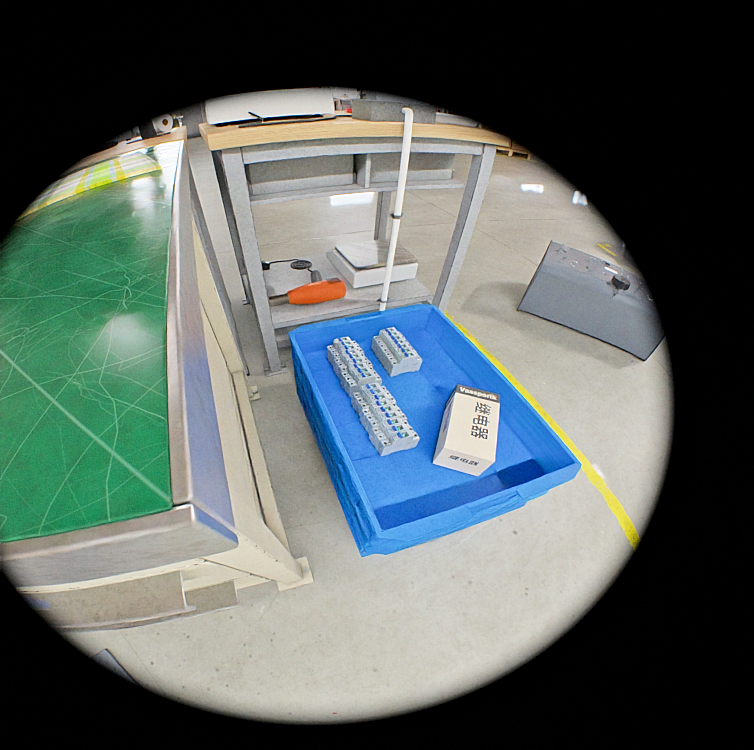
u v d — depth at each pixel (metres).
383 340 0.819
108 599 0.217
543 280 1.113
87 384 0.076
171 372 0.078
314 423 0.825
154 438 0.064
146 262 0.119
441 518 0.485
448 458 0.600
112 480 0.058
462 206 0.763
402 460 0.648
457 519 0.482
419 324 0.894
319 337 0.830
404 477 0.624
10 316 0.102
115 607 0.213
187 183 0.296
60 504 0.055
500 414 0.708
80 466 0.061
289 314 0.985
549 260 1.082
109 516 0.054
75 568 0.062
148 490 0.057
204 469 0.071
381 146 0.577
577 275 1.031
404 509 0.582
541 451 0.611
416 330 0.912
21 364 0.083
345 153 0.576
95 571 0.067
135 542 0.055
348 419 0.721
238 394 0.843
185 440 0.065
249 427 0.771
